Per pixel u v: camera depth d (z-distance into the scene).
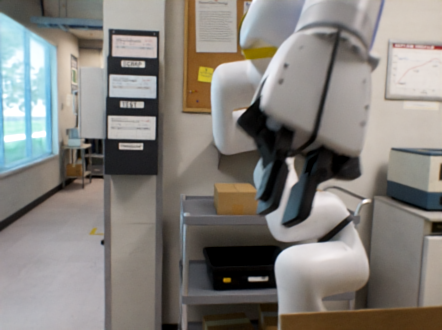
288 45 0.376
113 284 2.230
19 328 2.485
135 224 2.208
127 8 2.082
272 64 0.380
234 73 0.732
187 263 1.768
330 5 0.391
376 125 2.399
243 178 2.342
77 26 5.165
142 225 2.213
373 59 0.416
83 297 2.930
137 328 2.274
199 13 2.203
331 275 0.723
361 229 2.460
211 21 2.215
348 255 0.751
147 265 2.241
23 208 5.213
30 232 4.478
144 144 2.011
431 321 0.363
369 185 2.435
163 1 2.098
